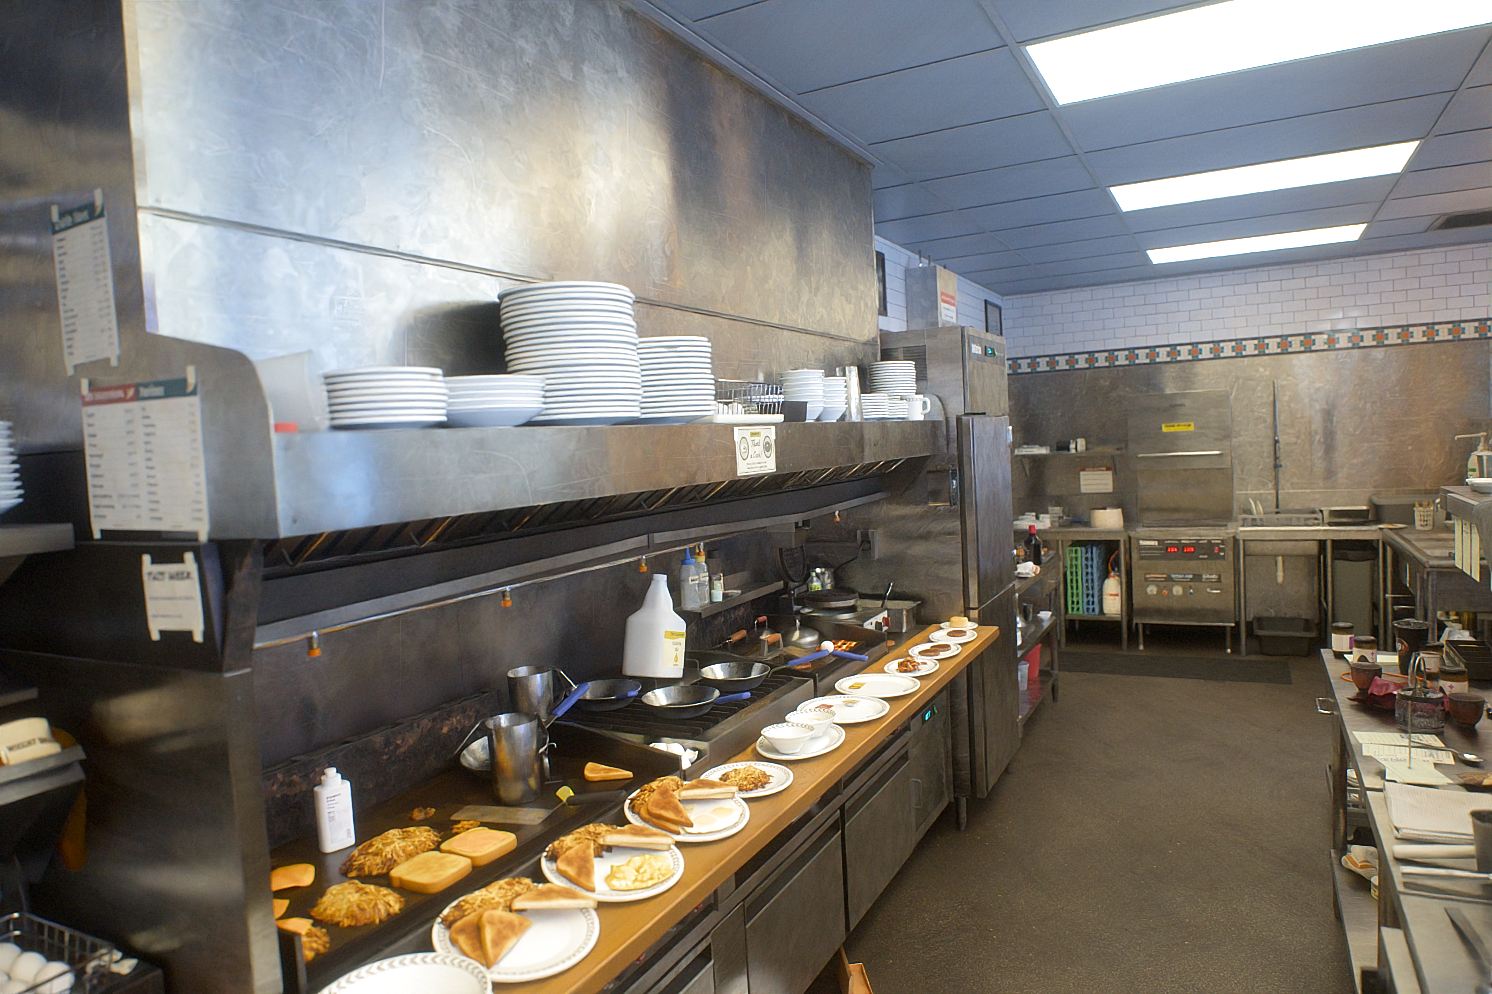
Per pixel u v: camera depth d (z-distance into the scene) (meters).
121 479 1.309
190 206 1.316
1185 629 7.315
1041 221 4.995
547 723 2.291
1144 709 5.414
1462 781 1.903
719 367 2.652
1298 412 6.852
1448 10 2.532
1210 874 3.401
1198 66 2.883
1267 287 6.881
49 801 1.309
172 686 1.244
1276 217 5.173
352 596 1.585
